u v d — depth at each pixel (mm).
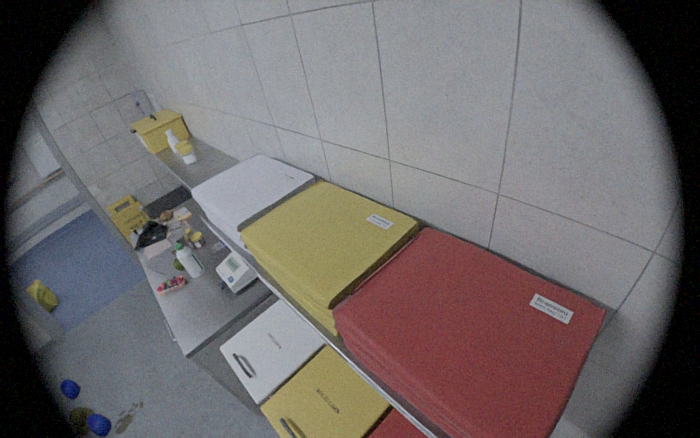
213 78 909
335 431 818
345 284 447
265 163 818
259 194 694
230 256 1370
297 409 884
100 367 2133
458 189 457
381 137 517
